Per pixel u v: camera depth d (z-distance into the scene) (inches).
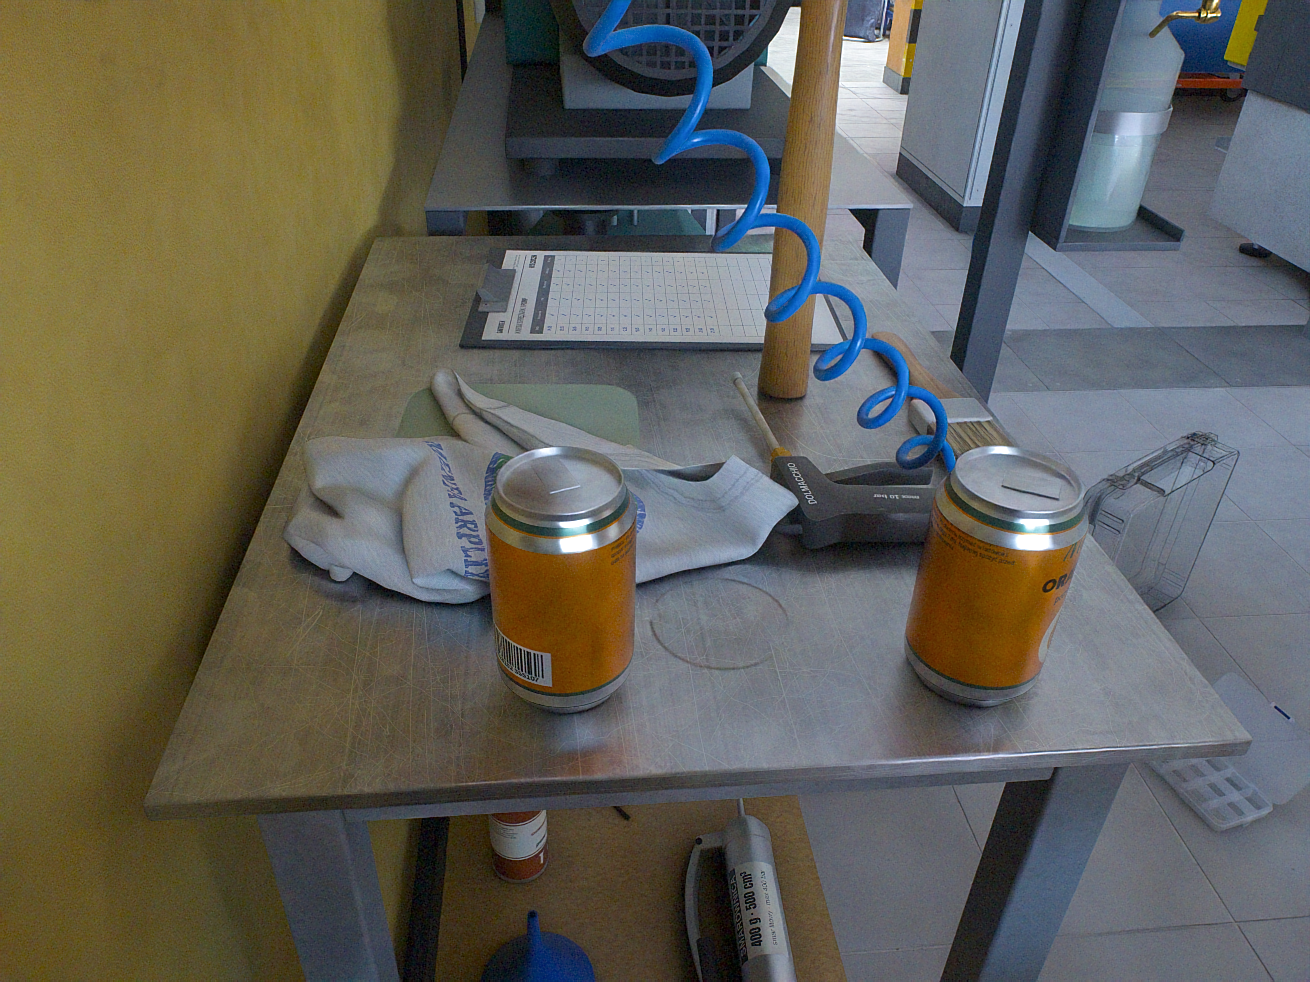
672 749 17.58
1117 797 59.59
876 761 17.49
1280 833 57.67
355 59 40.90
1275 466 92.76
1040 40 44.61
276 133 28.64
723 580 21.66
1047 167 47.71
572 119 47.28
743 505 22.16
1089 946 51.38
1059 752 17.81
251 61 26.43
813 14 23.39
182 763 17.04
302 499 22.92
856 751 17.64
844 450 26.49
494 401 26.98
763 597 21.21
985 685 17.93
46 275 15.37
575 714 18.22
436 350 31.03
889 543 22.98
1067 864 21.76
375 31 45.95
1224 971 50.42
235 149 24.84
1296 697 67.11
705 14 45.75
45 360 15.25
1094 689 19.11
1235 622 73.57
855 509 22.49
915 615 18.51
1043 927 23.07
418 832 51.14
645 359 30.86
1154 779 60.83
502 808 19.08
